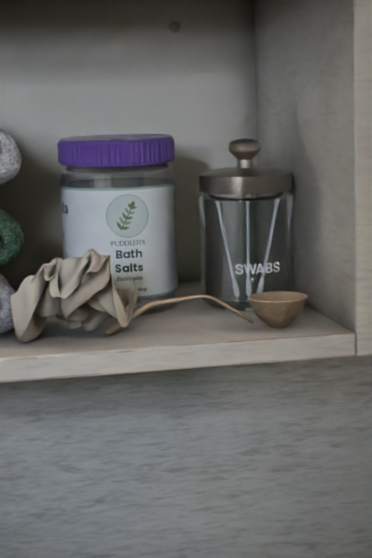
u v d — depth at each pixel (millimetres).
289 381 1180
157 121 1116
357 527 1214
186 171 1128
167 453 1167
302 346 912
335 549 1212
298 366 1180
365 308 917
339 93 922
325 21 941
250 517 1191
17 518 1148
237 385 1171
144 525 1172
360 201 905
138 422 1157
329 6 931
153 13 1103
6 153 904
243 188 989
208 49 1116
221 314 995
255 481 1187
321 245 982
